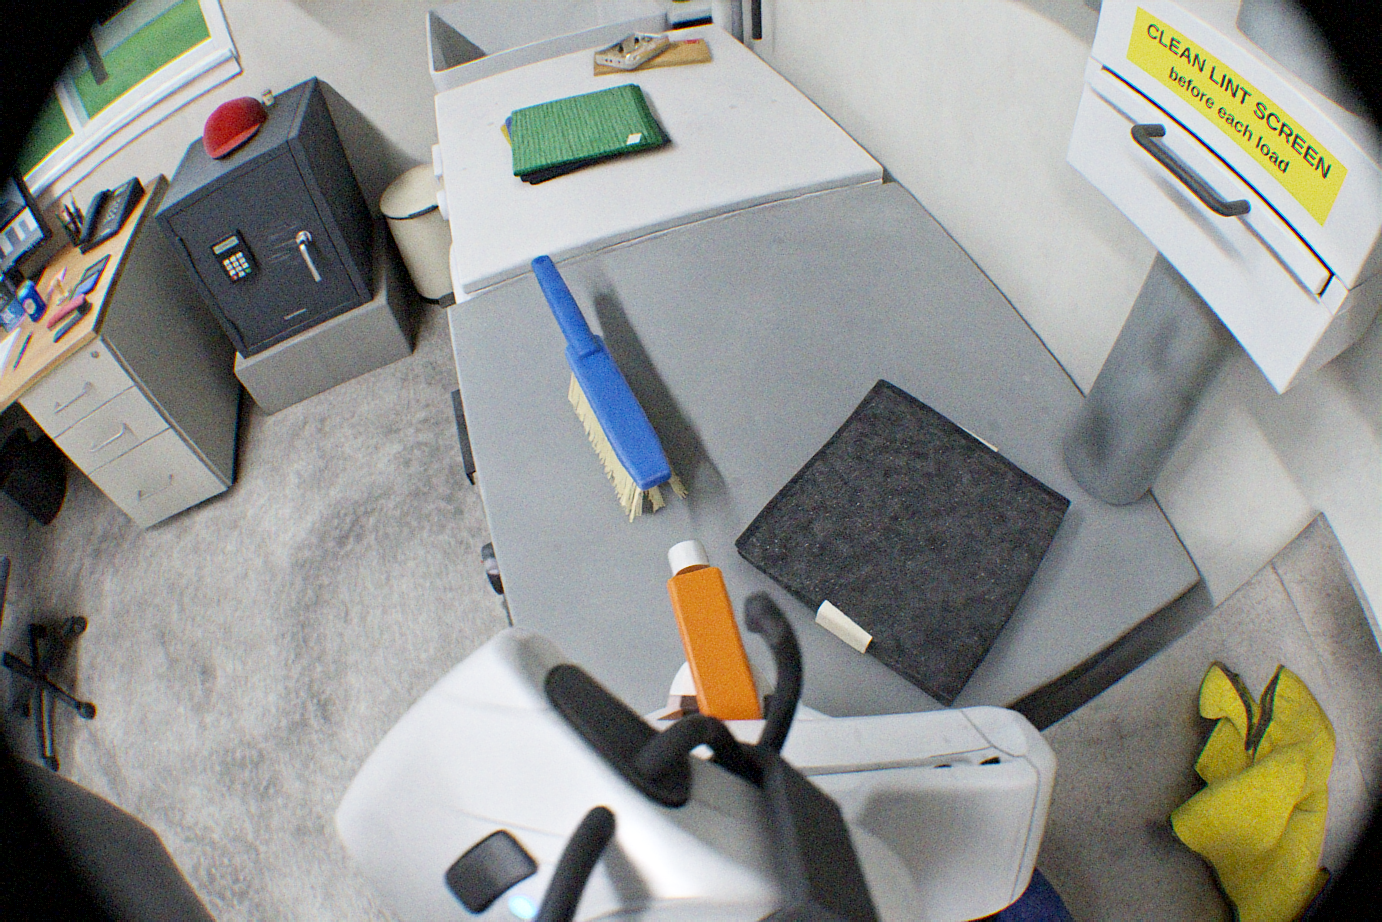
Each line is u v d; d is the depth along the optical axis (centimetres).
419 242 176.4
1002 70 61.1
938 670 46.4
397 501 160.7
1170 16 24.5
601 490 59.4
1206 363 39.1
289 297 155.3
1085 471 55.4
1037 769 15.8
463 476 163.5
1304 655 40.3
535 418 64.0
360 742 128.1
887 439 56.9
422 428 172.3
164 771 120.0
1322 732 29.0
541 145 86.8
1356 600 34.8
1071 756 39.9
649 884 9.5
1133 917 32.4
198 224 124.9
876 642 48.0
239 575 150.8
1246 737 34.1
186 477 148.8
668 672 50.7
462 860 10.1
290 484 165.4
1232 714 36.4
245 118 124.4
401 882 10.5
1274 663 40.6
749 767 13.3
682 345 67.8
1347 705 35.7
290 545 155.2
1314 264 22.3
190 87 124.2
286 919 103.5
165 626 142.5
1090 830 36.8
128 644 139.1
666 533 56.9
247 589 148.6
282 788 121.1
